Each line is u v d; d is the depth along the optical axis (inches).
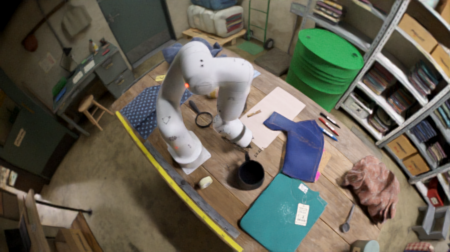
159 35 83.20
